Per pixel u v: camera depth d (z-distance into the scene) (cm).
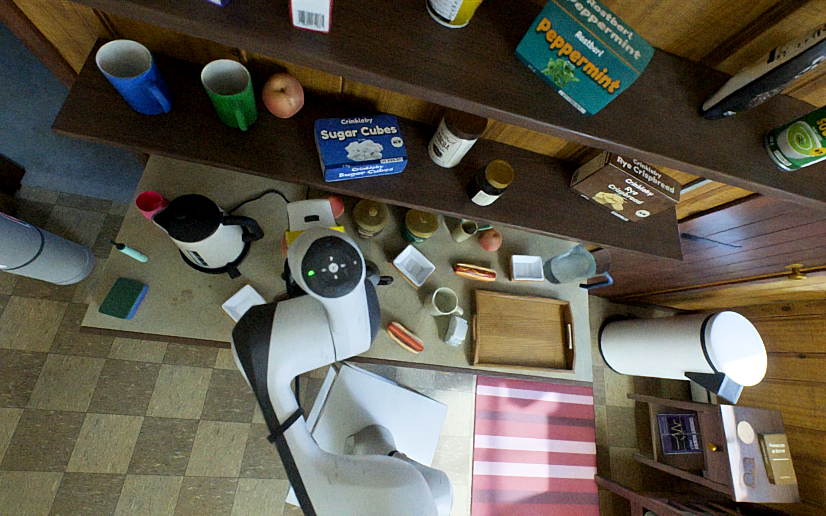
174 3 34.9
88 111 60.2
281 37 37.0
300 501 35.4
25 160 169.5
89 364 153.1
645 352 190.8
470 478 179.9
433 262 112.0
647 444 211.3
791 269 138.7
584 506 190.2
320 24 37.3
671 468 183.7
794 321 186.4
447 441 182.2
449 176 75.5
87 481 142.1
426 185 73.4
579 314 120.5
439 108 73.9
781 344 189.9
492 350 107.6
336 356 42.2
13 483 136.4
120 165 179.9
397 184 71.6
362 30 40.1
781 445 165.0
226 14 36.1
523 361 109.2
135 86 55.7
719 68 56.9
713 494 191.4
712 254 136.6
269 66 67.2
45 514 136.2
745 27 50.4
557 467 192.6
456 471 179.2
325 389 161.9
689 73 54.5
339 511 35.0
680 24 50.7
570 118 44.7
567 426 200.9
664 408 203.7
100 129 59.8
